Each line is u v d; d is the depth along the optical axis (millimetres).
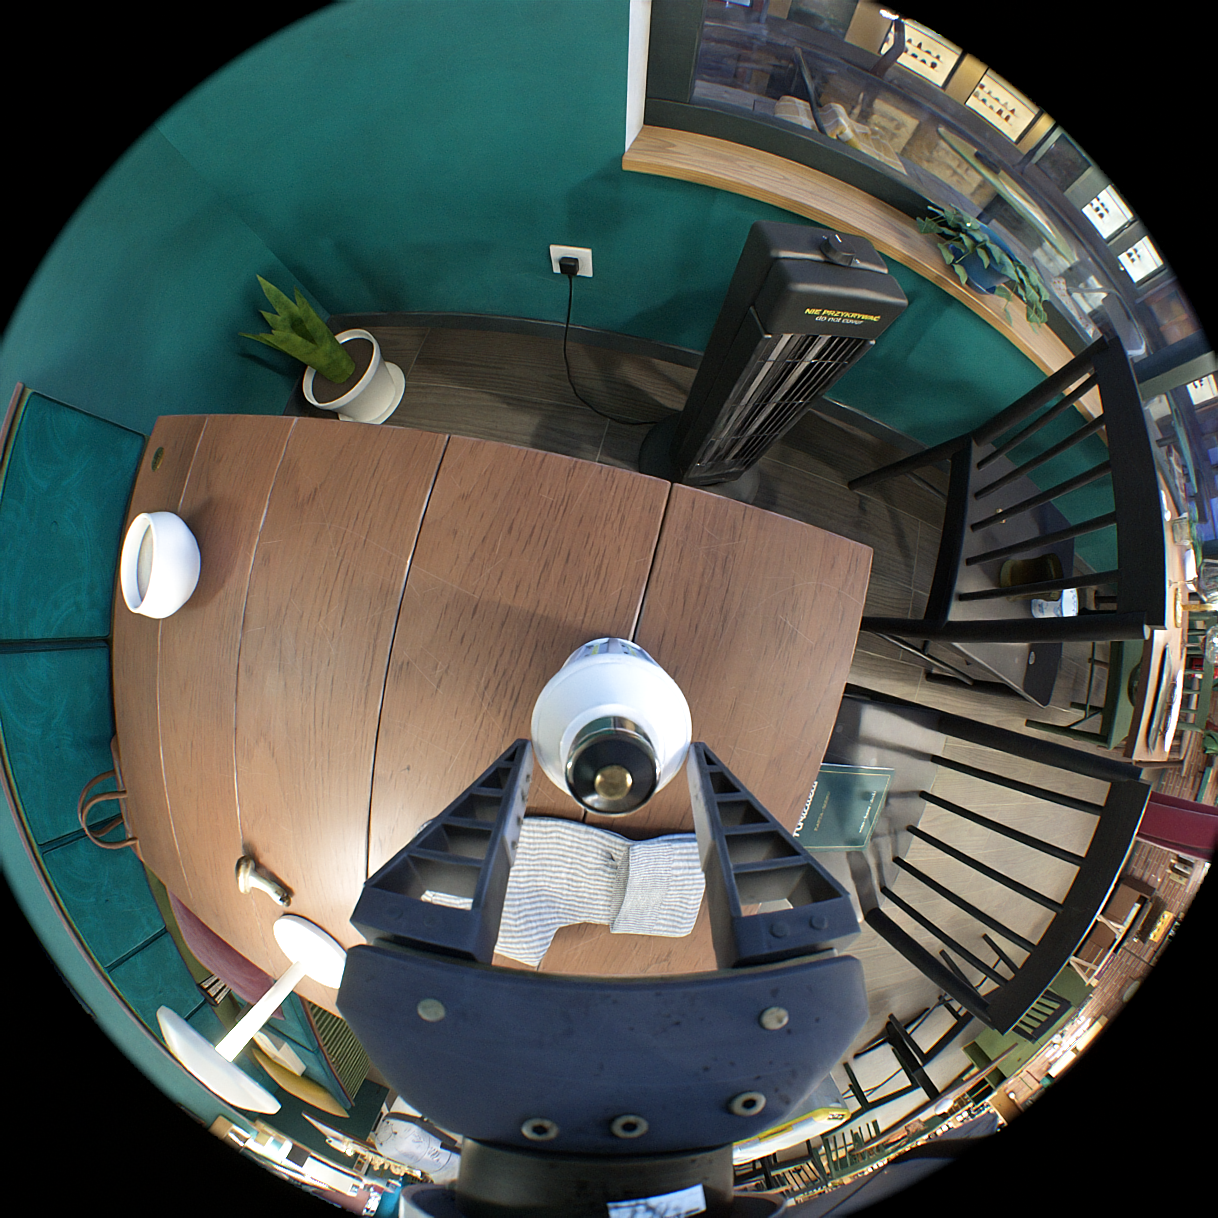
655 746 132
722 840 107
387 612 246
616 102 276
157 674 248
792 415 581
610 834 235
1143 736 235
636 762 110
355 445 248
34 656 188
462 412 1001
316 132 237
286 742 245
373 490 247
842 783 521
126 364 327
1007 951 941
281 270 647
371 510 247
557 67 206
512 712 244
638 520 246
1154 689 236
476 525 246
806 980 58
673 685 154
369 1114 649
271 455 249
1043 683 526
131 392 379
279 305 562
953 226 287
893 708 530
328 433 248
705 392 591
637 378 999
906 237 375
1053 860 952
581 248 640
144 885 396
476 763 244
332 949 230
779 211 430
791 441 994
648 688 146
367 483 247
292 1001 528
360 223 549
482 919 84
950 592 536
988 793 970
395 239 622
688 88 274
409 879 99
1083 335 302
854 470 991
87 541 335
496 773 137
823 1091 685
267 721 245
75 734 295
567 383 1000
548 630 245
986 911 956
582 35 137
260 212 407
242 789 245
